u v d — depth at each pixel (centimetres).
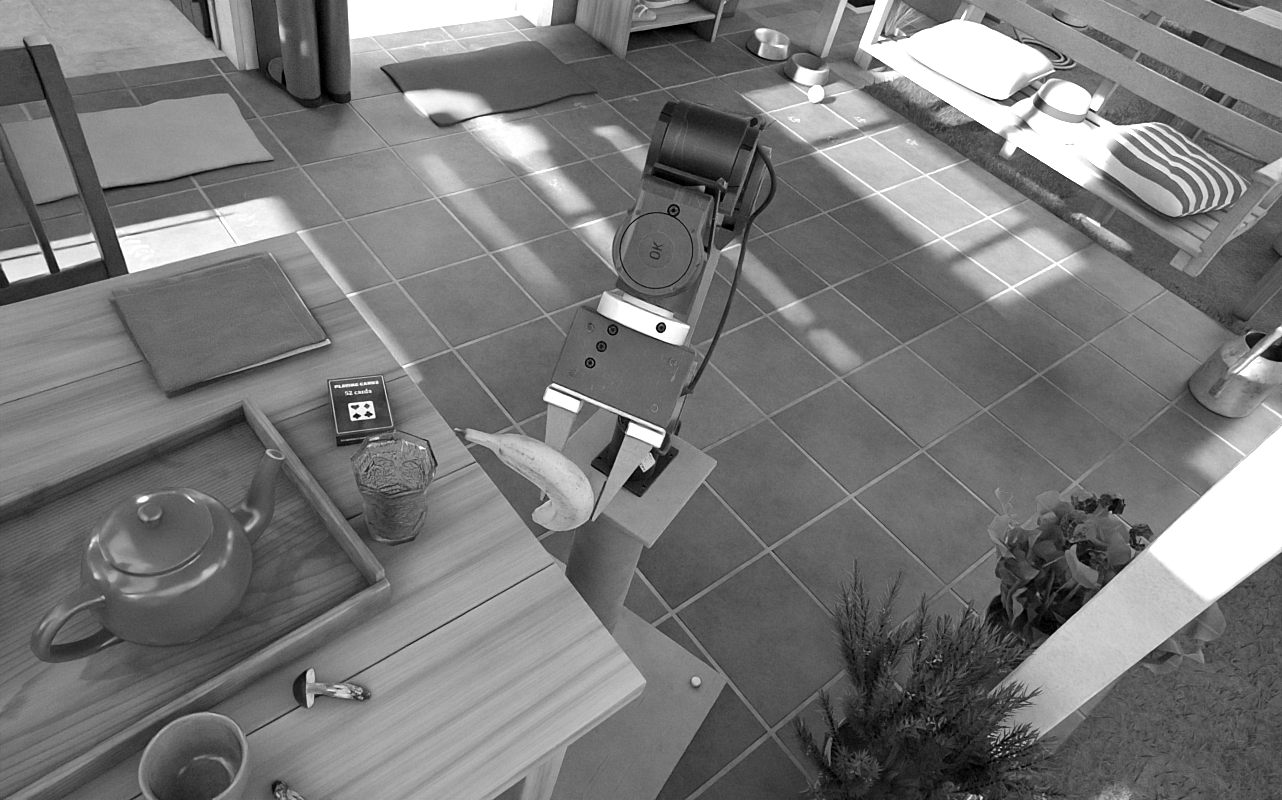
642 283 55.5
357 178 262.5
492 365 218.6
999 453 230.8
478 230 256.2
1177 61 263.0
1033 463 230.5
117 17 301.2
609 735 157.4
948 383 247.1
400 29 333.7
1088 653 126.9
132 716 74.1
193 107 270.6
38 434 92.6
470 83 313.8
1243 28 250.7
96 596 70.5
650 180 54.7
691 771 157.0
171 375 99.2
